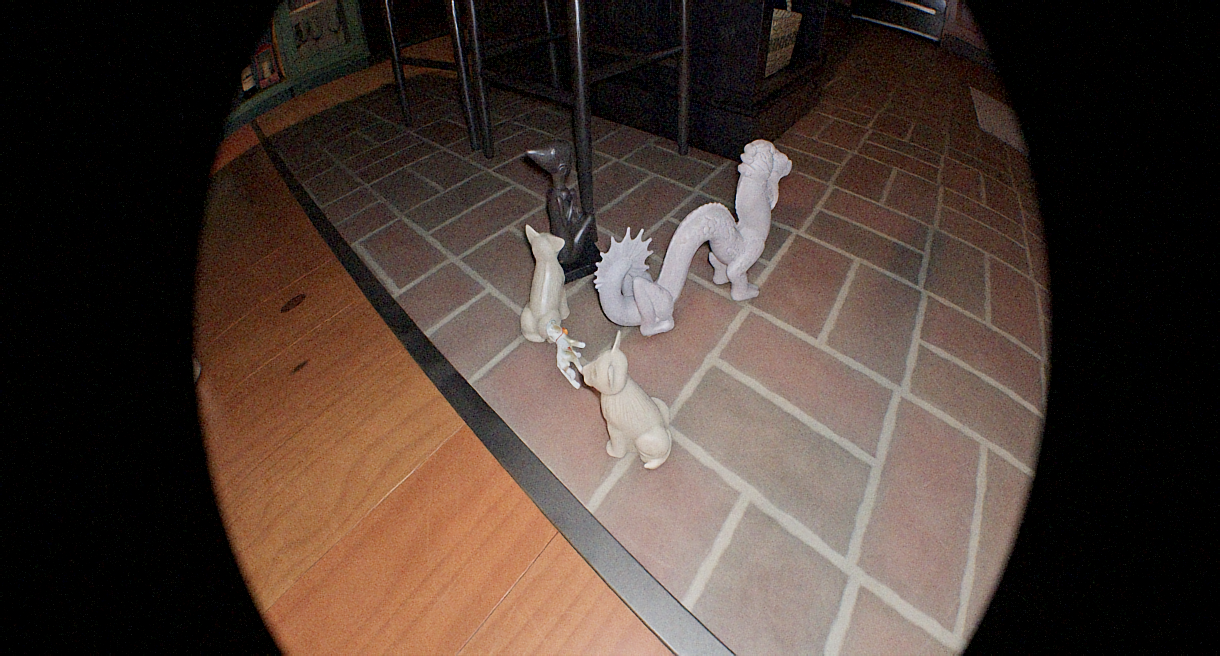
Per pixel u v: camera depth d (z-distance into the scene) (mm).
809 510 368
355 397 469
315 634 291
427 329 550
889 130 1092
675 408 453
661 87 957
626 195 806
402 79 1085
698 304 574
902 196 804
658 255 660
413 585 328
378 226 754
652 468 399
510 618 313
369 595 319
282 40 1485
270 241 744
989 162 981
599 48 969
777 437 424
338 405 461
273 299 609
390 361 510
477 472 403
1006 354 490
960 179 881
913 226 719
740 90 838
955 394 450
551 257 507
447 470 405
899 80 1553
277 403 461
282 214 825
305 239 738
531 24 1167
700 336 530
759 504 375
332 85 1750
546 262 509
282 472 396
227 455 403
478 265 651
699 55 864
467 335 540
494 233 718
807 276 614
